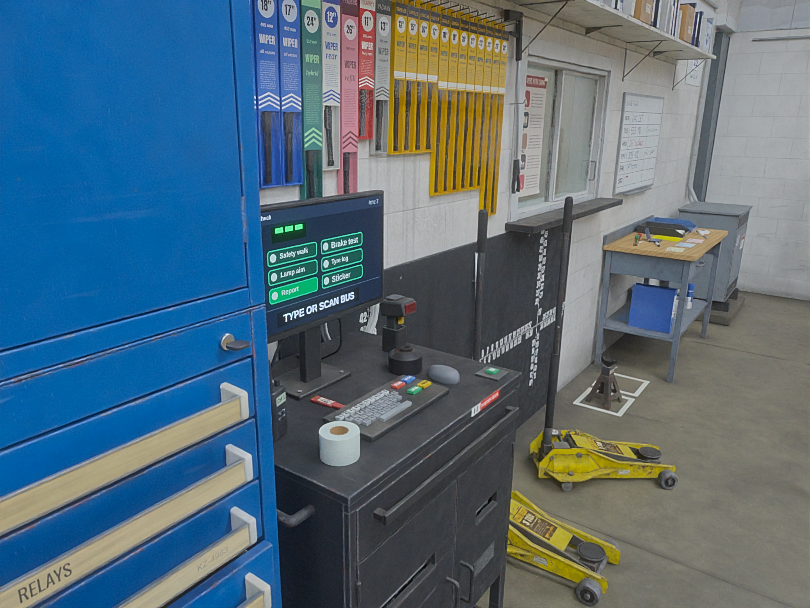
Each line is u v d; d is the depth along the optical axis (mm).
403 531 1343
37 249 603
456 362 1795
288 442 1341
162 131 689
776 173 6325
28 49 566
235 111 763
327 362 1782
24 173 582
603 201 3920
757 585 2448
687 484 3125
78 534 693
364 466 1253
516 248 3189
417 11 2129
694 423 3760
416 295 2491
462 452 1444
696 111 6056
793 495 3045
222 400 823
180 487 799
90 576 719
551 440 3138
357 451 1271
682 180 6100
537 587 2422
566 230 2818
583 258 4109
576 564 2392
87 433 680
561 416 3826
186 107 708
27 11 559
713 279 5094
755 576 2497
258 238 829
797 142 6162
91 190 636
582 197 3891
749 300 6389
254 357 863
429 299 2579
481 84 2573
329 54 1831
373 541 1250
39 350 621
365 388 1614
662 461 3334
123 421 714
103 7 613
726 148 6536
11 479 623
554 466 3052
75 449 672
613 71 3881
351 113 1957
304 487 1225
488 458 1650
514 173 2959
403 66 2128
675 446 3490
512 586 2426
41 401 633
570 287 4004
